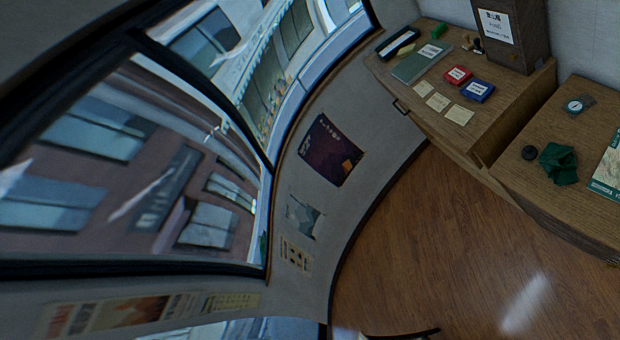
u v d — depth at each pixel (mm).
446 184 1353
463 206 1275
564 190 529
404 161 1350
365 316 590
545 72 738
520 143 603
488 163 663
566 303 978
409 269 967
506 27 576
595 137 624
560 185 523
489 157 656
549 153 554
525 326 877
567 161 523
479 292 969
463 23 909
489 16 574
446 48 784
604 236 465
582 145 607
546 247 1168
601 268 1105
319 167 666
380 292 796
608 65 693
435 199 1280
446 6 873
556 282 1048
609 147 600
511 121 691
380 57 799
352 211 949
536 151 576
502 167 557
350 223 928
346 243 872
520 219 1259
